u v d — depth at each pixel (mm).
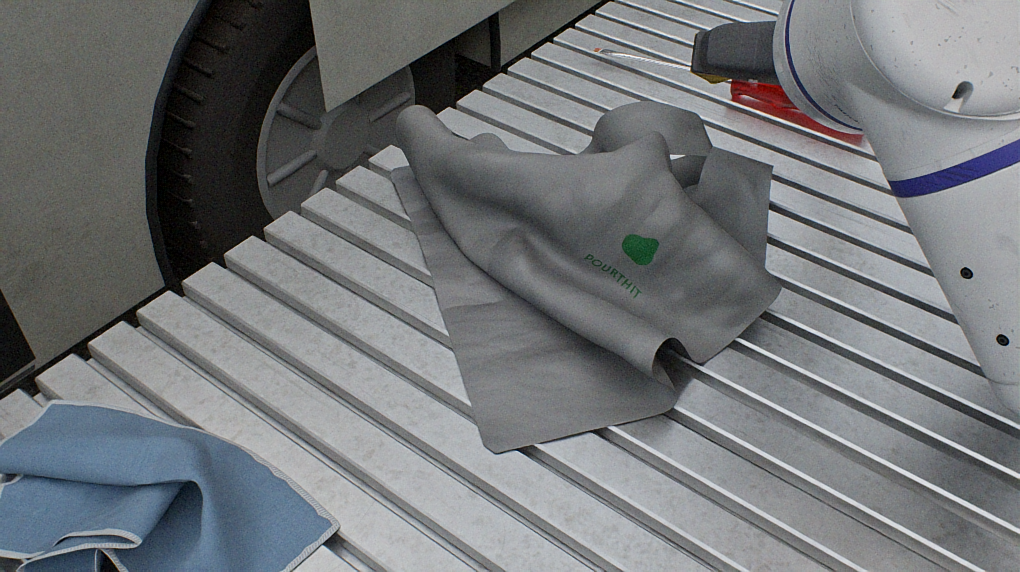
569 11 2128
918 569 443
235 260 607
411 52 1560
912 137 382
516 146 706
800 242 623
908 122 380
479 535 455
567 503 469
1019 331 385
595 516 464
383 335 556
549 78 781
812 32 420
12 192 1190
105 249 1346
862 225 637
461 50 2020
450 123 729
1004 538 467
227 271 598
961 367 551
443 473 482
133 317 1841
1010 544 453
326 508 466
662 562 445
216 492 436
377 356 554
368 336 555
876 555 448
